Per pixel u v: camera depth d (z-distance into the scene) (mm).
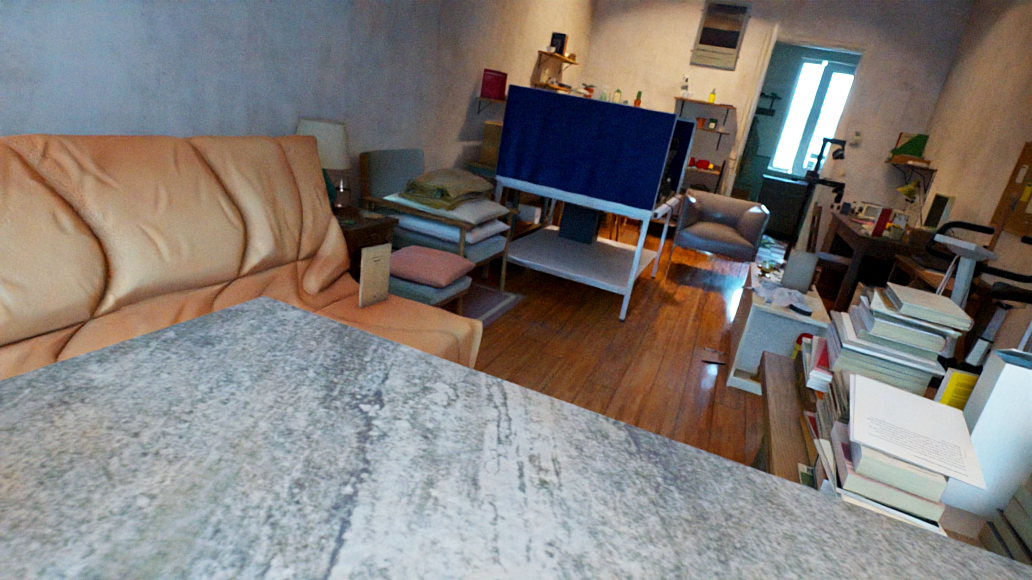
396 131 3638
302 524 495
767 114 8118
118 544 444
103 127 1977
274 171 2173
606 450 687
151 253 1673
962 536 919
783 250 7439
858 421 901
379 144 3506
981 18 5252
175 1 2090
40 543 432
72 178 1520
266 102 2607
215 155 1945
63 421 565
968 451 869
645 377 3036
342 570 458
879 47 5914
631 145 3468
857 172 6244
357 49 3082
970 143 4653
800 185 7852
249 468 549
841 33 6001
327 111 2997
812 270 3312
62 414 575
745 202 5329
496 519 543
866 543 607
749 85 6417
